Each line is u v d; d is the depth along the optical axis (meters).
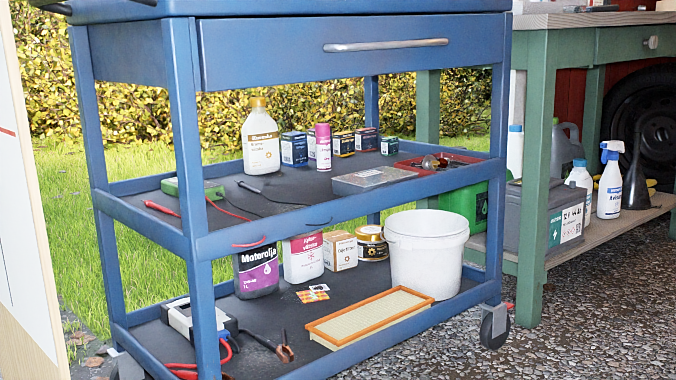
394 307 1.313
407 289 1.382
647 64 2.829
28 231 0.775
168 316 1.313
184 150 0.857
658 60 2.896
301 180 1.339
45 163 3.857
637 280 1.866
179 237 0.920
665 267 1.956
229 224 1.050
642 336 1.537
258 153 1.386
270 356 1.186
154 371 1.130
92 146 1.185
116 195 1.253
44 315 0.800
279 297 1.447
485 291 1.410
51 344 0.803
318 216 1.039
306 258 1.513
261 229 0.967
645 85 2.370
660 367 1.398
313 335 1.233
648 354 1.454
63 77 4.086
